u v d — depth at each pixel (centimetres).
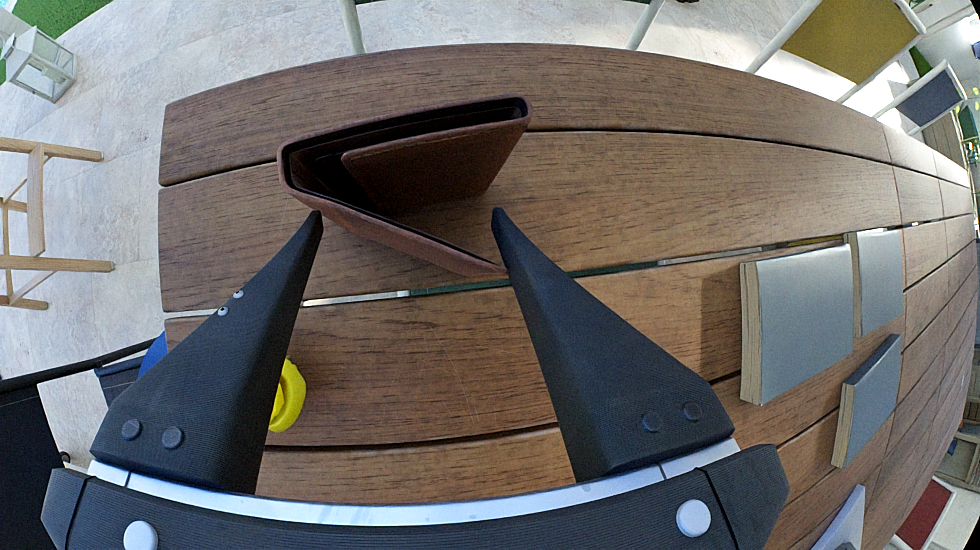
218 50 97.9
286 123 21.2
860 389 18.8
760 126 21.5
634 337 7.1
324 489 20.5
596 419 5.6
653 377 6.1
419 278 20.9
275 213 21.0
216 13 98.4
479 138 11.4
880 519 20.0
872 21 21.6
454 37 98.1
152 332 94.9
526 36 98.3
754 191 21.3
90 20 98.8
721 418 5.1
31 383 35.6
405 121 11.3
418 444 21.2
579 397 6.1
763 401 18.4
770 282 19.0
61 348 94.2
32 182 64.3
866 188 21.5
